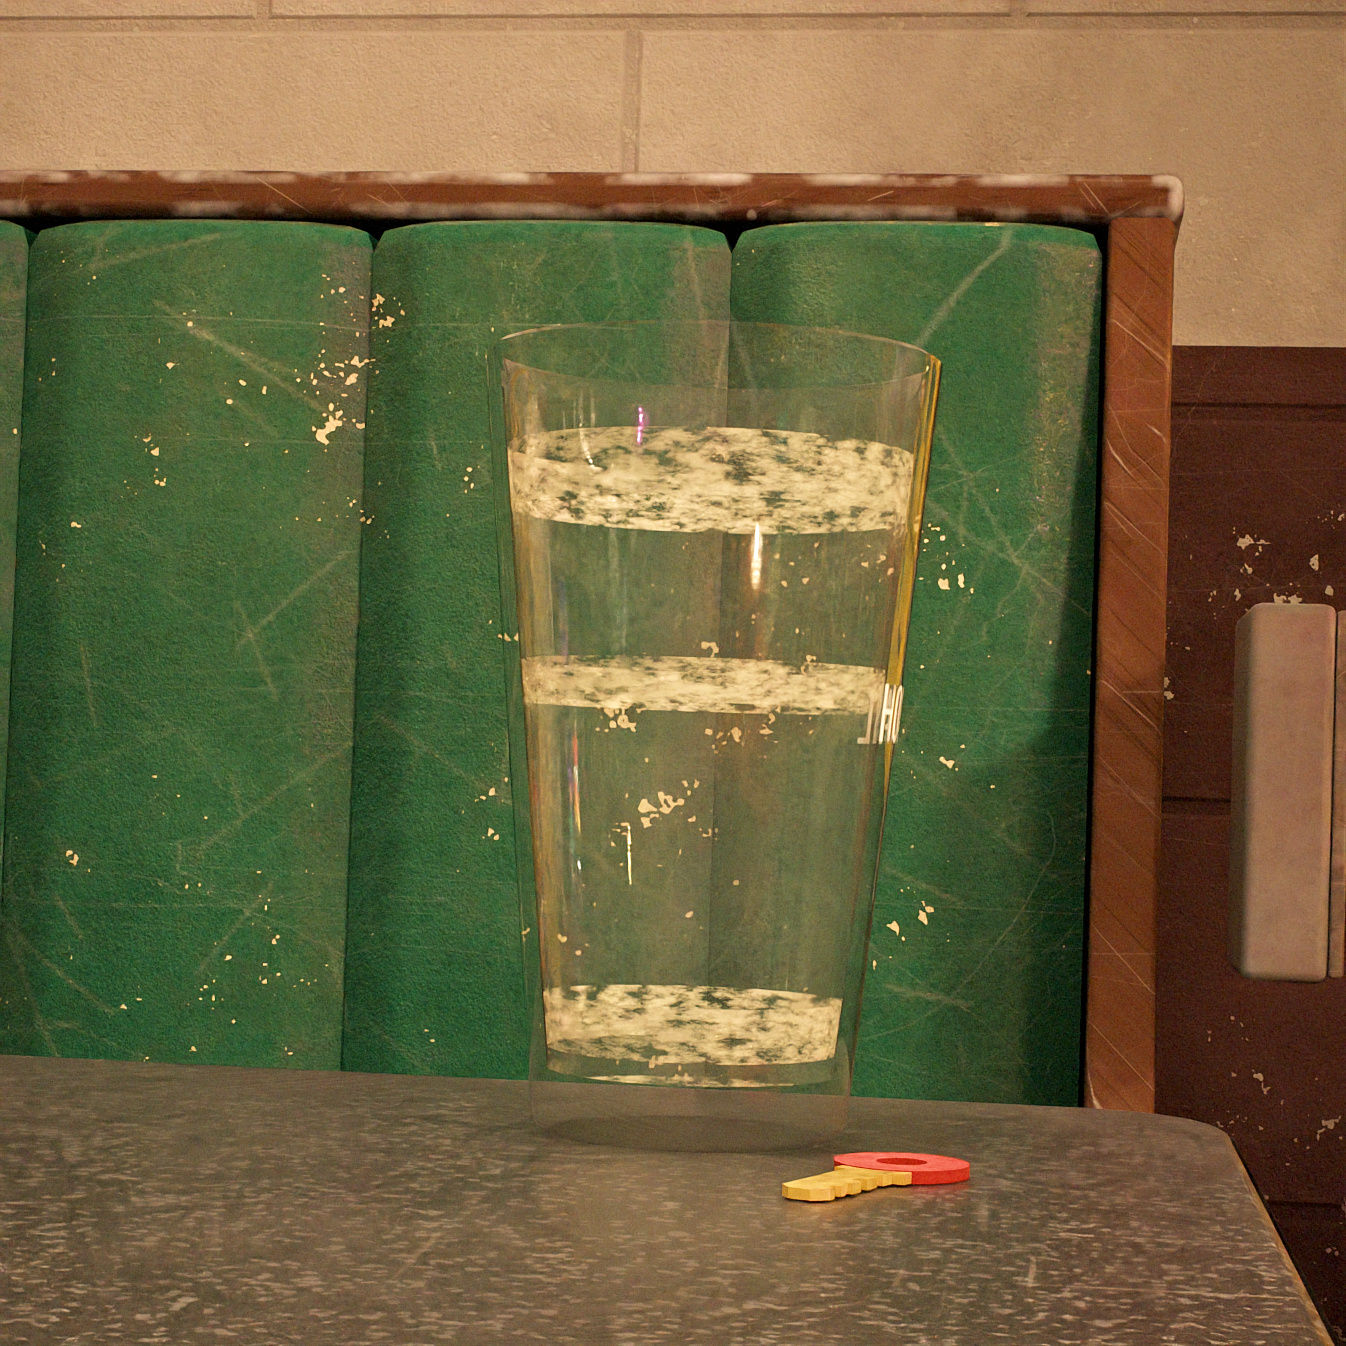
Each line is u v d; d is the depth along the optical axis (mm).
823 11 1461
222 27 1505
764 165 1462
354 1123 527
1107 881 981
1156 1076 1416
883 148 1454
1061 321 1015
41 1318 333
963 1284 377
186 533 1049
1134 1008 973
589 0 1478
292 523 1047
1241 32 1431
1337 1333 1399
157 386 1053
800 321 1023
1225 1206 458
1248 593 1419
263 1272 369
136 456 1053
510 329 1034
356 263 1057
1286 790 904
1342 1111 1403
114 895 1048
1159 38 1437
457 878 1029
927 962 1004
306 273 1051
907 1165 477
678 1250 397
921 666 1009
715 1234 412
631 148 1472
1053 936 1008
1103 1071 971
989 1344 337
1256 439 1422
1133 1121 573
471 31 1487
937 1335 342
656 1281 372
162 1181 446
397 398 1047
